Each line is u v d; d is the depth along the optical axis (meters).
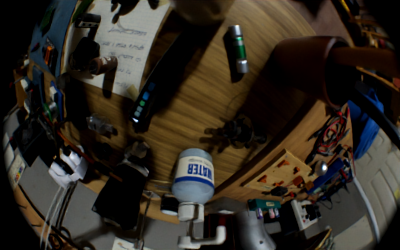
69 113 0.113
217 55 0.112
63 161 0.125
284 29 0.085
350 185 0.598
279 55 0.094
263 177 0.216
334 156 0.222
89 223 0.160
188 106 0.147
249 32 0.094
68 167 0.133
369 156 0.449
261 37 0.096
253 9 0.076
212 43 0.104
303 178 0.250
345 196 0.598
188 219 0.113
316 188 0.259
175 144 0.183
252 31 0.093
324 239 0.210
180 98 0.141
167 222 0.335
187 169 0.148
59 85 0.078
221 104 0.146
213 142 0.181
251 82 0.129
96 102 0.135
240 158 0.202
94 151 0.201
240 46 0.095
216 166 0.214
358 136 0.361
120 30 0.082
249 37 0.098
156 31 0.091
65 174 0.119
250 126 0.135
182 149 0.189
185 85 0.132
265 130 0.169
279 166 0.194
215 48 0.107
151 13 0.076
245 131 0.133
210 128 0.166
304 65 0.063
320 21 0.411
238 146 0.146
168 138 0.176
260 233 0.297
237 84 0.131
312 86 0.065
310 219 0.298
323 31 0.468
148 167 0.220
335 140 0.183
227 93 0.138
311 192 0.269
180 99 0.141
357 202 0.387
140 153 0.164
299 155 0.207
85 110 0.133
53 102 0.102
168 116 0.155
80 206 0.176
